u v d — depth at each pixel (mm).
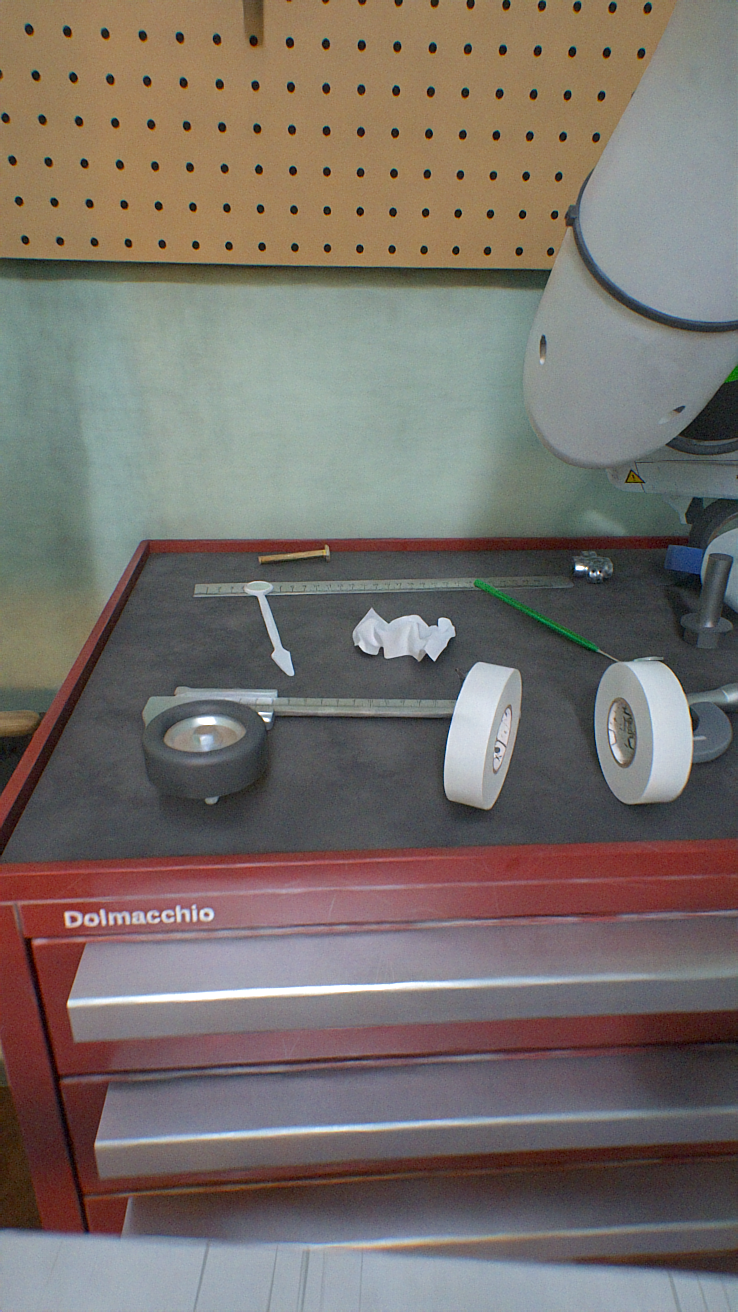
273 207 643
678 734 394
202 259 655
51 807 424
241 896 380
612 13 606
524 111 628
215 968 373
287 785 444
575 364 410
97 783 443
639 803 435
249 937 390
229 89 609
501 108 626
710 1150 489
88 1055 418
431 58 610
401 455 758
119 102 608
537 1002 376
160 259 653
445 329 713
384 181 641
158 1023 364
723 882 398
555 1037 437
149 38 593
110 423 728
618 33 612
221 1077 430
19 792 420
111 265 674
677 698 399
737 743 490
